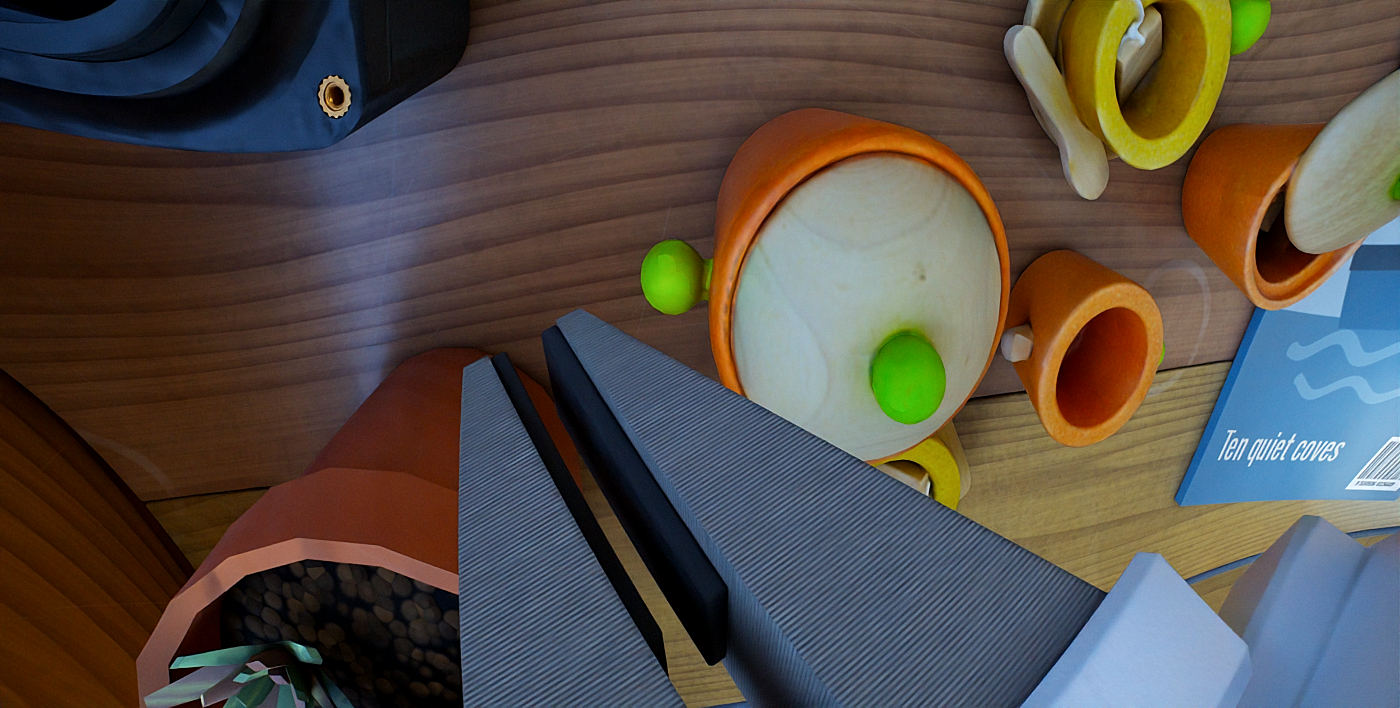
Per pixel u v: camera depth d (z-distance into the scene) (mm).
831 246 126
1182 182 217
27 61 83
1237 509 324
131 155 157
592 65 173
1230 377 268
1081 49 161
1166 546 323
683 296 143
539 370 214
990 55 187
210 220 168
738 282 137
